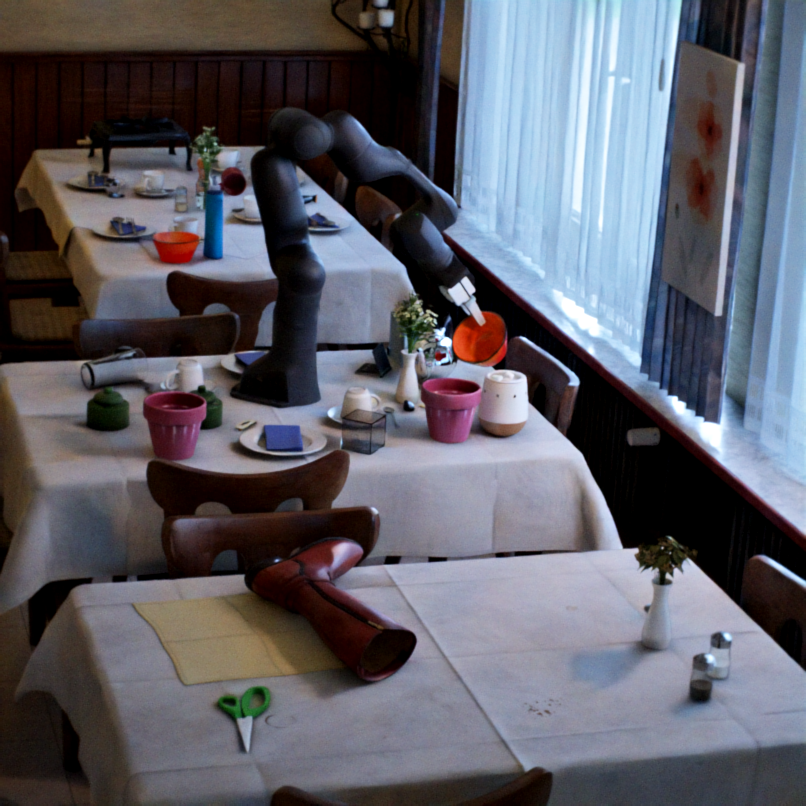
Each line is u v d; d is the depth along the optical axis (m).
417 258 5.101
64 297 7.564
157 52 8.616
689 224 5.515
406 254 5.146
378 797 3.381
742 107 5.292
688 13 5.545
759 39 5.213
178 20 8.638
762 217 5.656
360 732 3.541
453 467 4.834
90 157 7.772
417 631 3.940
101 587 4.056
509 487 4.883
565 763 3.474
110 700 3.605
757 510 5.343
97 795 3.662
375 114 8.988
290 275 4.998
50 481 4.584
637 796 3.517
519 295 6.801
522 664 3.827
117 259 6.394
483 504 4.875
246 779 3.364
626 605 4.104
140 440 4.862
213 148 6.972
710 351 5.518
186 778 3.355
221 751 3.450
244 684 3.691
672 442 5.972
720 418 5.565
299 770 3.403
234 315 5.633
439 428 4.937
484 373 5.484
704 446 5.488
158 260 6.408
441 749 3.498
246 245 6.628
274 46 8.787
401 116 8.892
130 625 3.897
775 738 3.590
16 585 4.545
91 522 4.614
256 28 8.741
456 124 8.165
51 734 5.059
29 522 4.558
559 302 6.748
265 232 5.063
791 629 5.155
